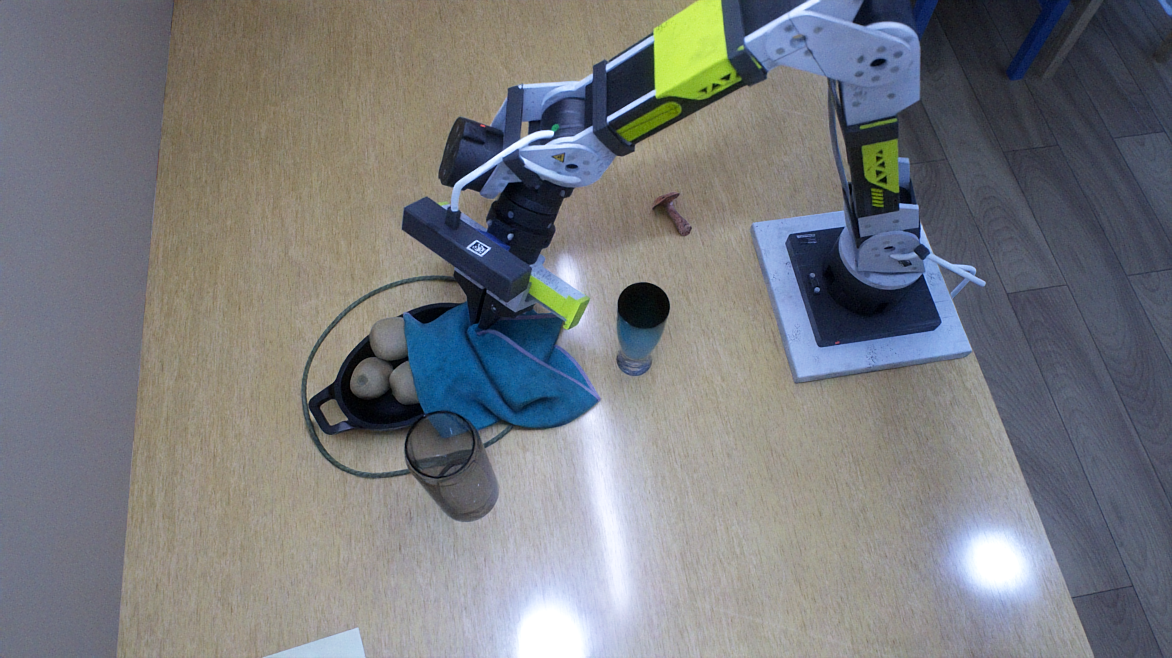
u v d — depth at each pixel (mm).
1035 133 2020
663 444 815
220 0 1082
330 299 884
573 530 777
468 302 766
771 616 743
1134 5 2224
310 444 812
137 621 736
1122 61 2131
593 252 913
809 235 886
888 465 807
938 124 2028
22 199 680
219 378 842
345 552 765
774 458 809
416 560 763
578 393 817
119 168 863
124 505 776
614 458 808
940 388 844
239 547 766
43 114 730
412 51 1043
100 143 829
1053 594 753
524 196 683
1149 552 1566
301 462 803
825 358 838
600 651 729
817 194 950
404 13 1073
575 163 625
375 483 795
